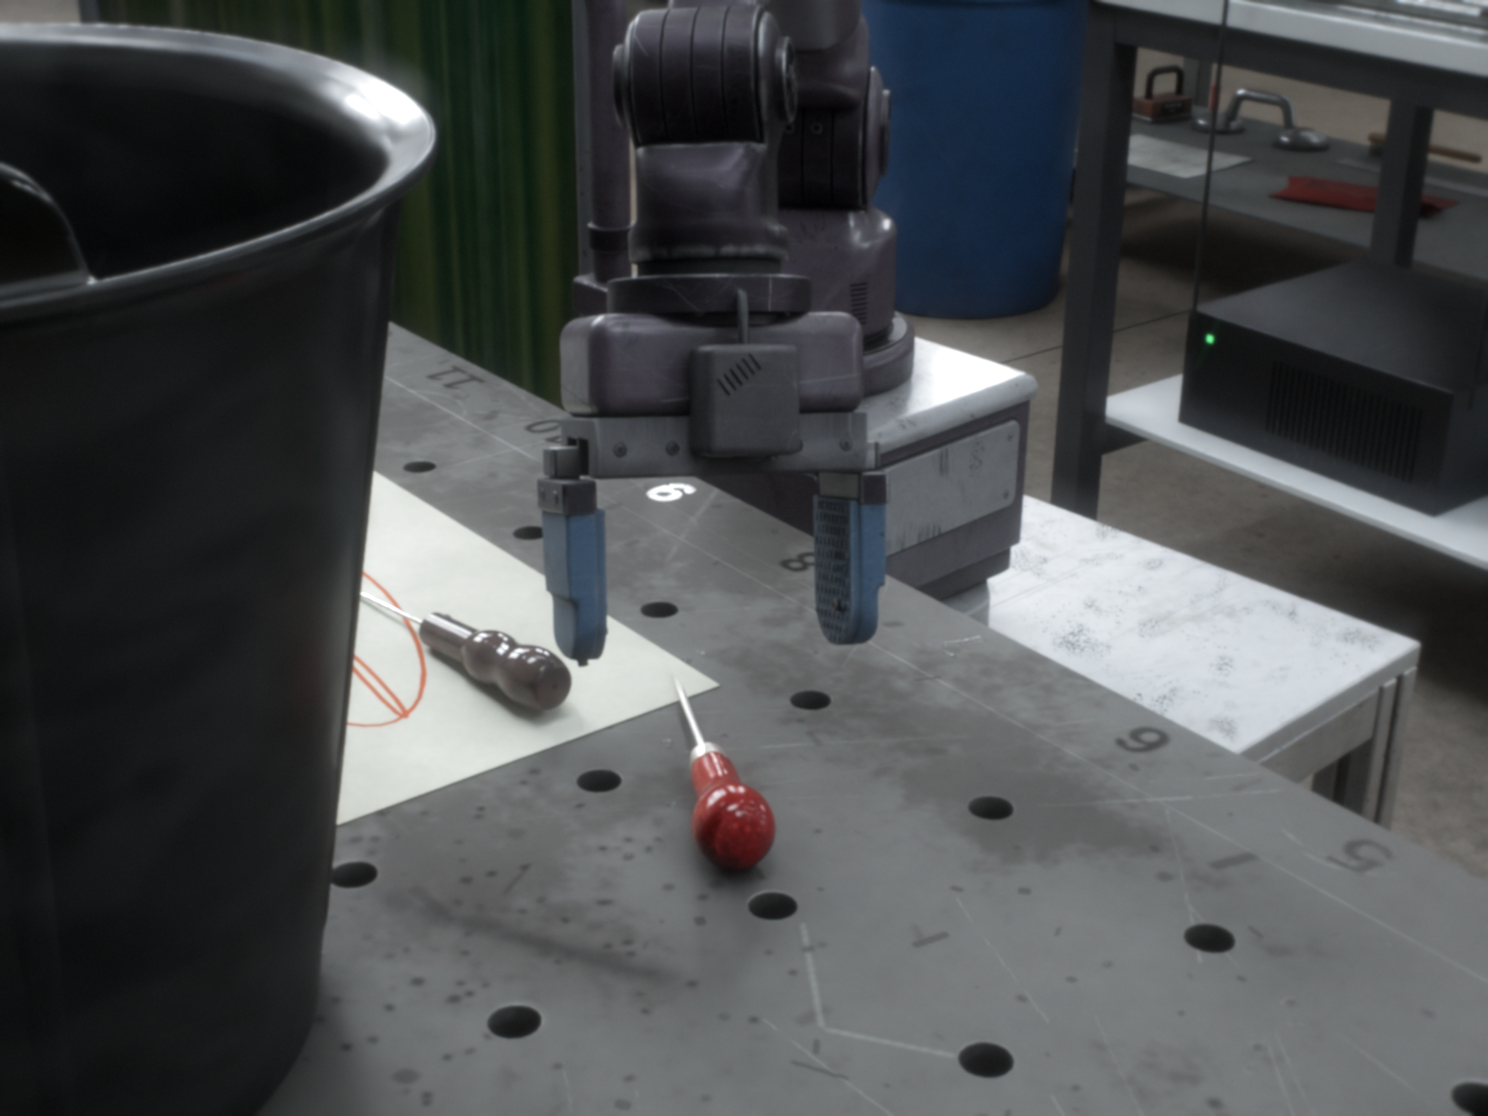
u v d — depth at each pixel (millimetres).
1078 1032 621
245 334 454
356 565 560
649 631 859
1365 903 684
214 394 452
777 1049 613
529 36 1915
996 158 3820
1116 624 1309
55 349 415
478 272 2104
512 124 1972
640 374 675
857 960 653
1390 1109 591
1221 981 645
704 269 683
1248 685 1237
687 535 948
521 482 1003
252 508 479
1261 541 3042
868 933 666
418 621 848
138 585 458
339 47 2218
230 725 503
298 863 561
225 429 460
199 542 467
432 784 746
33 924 483
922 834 720
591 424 677
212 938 530
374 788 743
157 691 476
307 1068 603
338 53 2223
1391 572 2948
